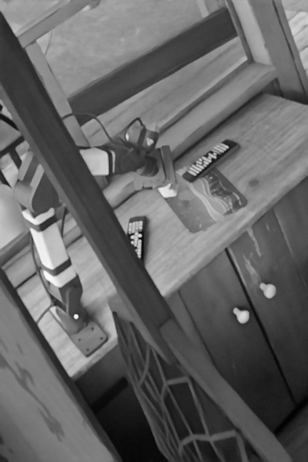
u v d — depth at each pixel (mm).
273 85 2159
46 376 399
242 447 442
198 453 496
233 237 1636
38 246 1522
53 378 402
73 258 1817
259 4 2038
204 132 2006
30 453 404
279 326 1783
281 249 1733
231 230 1644
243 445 441
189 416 489
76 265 1788
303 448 1843
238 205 1702
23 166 1514
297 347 1831
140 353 529
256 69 2122
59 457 415
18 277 1805
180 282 1585
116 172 1574
